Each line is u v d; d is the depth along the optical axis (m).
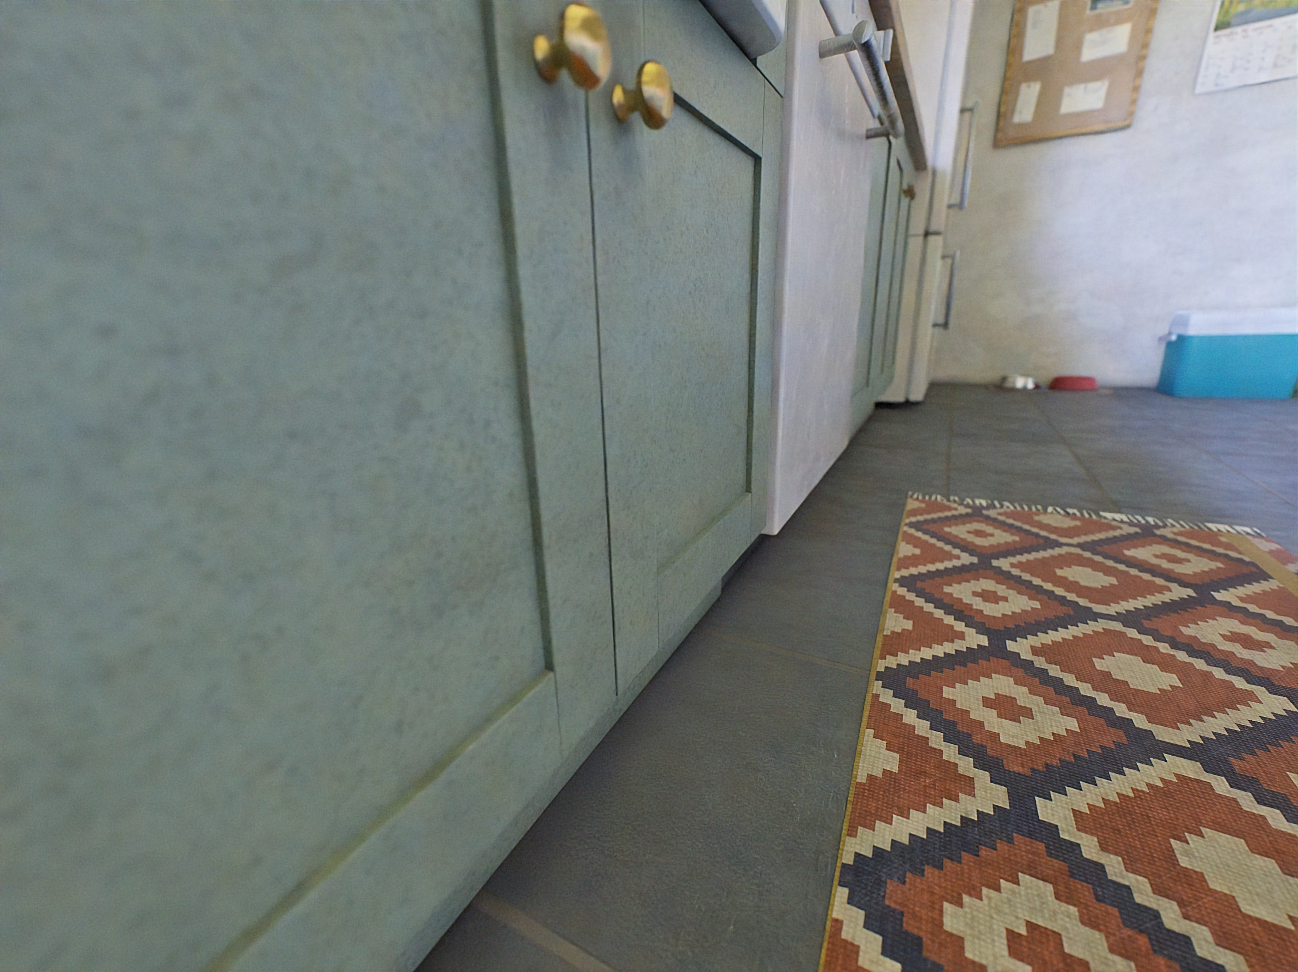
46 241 0.144
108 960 0.174
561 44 0.260
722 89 0.475
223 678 0.191
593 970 0.365
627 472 0.405
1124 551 0.936
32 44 0.139
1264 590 0.803
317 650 0.219
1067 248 2.686
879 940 0.373
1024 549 0.953
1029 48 2.558
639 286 0.390
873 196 1.297
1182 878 0.411
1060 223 2.675
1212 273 2.487
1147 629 0.715
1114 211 2.578
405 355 0.239
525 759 0.335
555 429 0.324
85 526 0.156
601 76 0.275
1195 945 0.370
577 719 0.382
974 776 0.499
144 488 0.167
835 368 1.022
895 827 0.452
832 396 1.028
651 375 0.420
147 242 0.161
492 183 0.271
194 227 0.170
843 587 0.848
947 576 0.865
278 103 0.187
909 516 1.117
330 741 0.229
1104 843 0.437
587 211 0.327
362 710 0.240
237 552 0.190
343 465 0.220
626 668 0.439
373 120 0.216
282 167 0.189
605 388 0.366
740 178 0.555
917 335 2.185
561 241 0.309
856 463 1.524
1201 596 0.790
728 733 0.561
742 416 0.646
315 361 0.206
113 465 0.160
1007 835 0.444
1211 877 0.412
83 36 0.147
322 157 0.200
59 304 0.147
